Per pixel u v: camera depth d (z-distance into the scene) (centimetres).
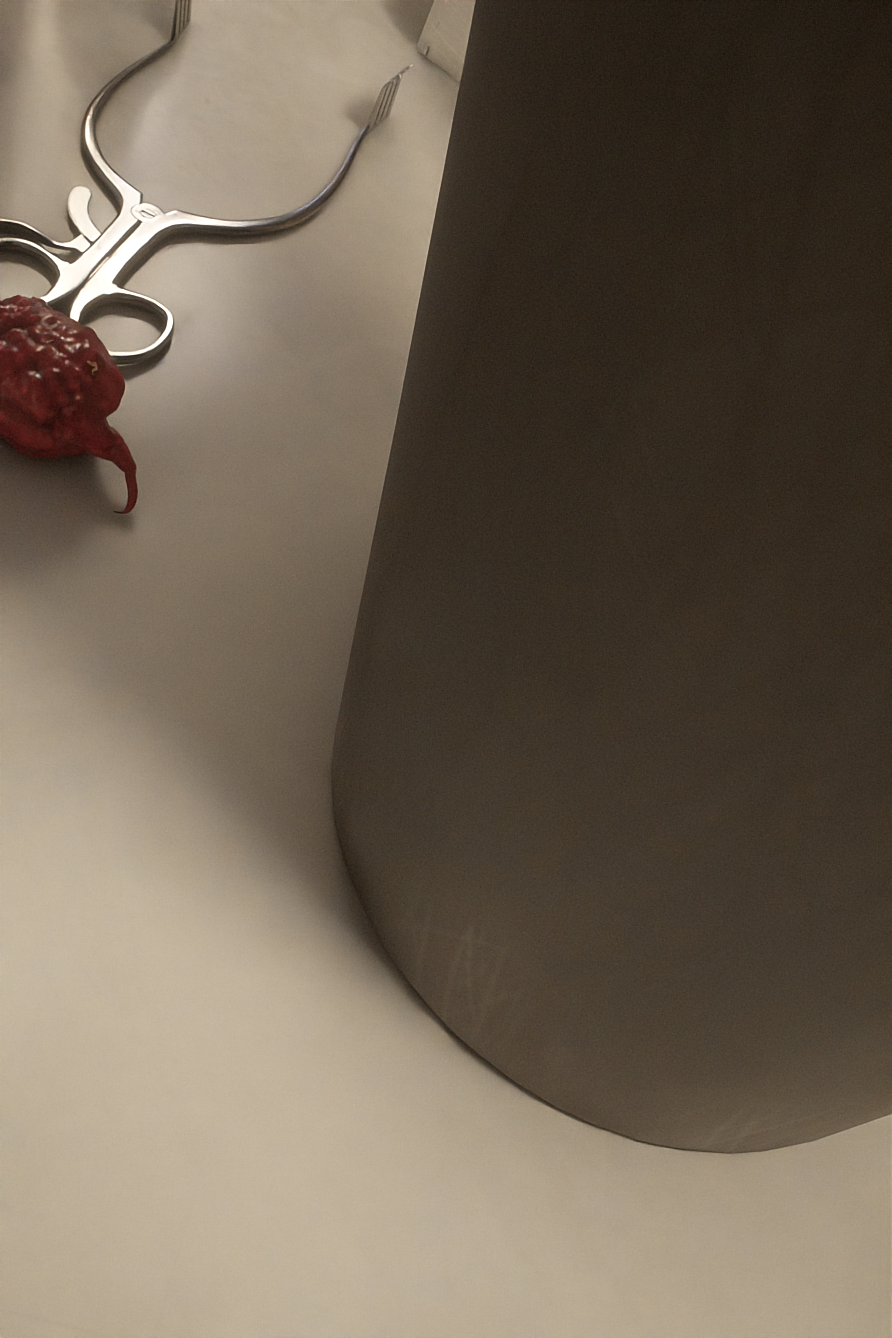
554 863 23.7
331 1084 28.1
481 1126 28.5
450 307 21.8
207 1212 25.8
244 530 36.5
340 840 31.3
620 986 24.6
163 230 42.6
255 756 32.3
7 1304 23.9
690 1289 27.8
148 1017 27.7
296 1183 26.7
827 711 18.0
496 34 19.2
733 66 14.8
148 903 29.2
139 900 29.2
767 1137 28.3
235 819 31.1
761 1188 29.6
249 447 38.5
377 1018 29.3
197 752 31.9
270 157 47.4
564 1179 28.4
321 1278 25.7
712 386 16.7
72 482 35.7
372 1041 28.9
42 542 34.2
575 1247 27.6
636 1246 28.0
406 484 24.7
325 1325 25.3
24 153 43.4
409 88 53.1
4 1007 27.0
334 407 40.6
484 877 25.5
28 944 27.9
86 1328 24.0
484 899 25.8
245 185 46.0
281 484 38.0
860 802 18.7
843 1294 28.7
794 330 15.5
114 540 35.0
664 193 16.2
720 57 14.9
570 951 24.8
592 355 18.2
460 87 21.9
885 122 13.7
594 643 20.4
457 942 27.3
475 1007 28.1
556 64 17.5
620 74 16.3
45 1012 27.2
